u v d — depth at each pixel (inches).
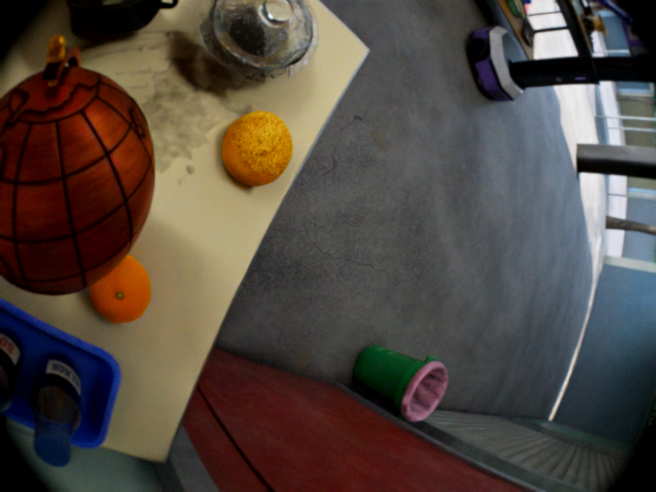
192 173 12.03
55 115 3.74
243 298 44.61
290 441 23.38
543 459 49.92
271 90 13.46
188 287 12.48
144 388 11.54
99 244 4.97
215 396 25.27
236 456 17.47
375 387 53.84
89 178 4.35
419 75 60.39
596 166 141.20
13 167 3.31
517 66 64.18
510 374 114.51
